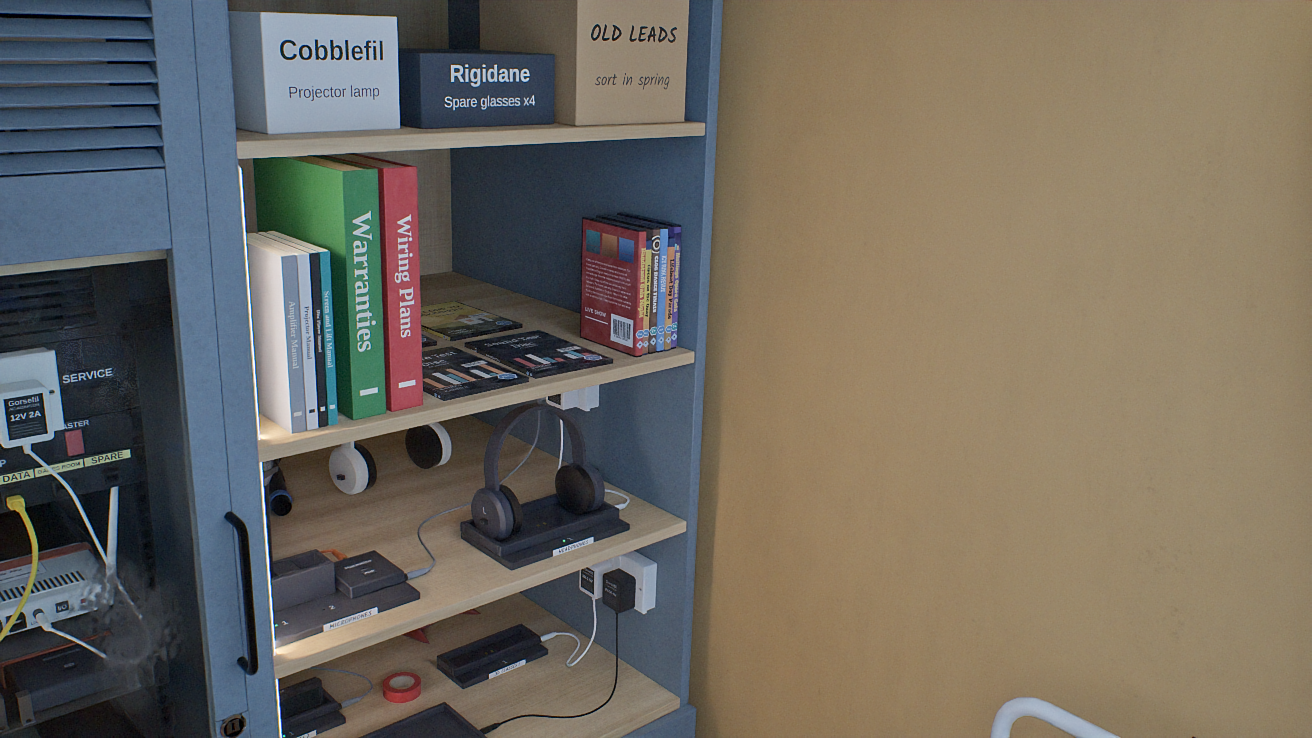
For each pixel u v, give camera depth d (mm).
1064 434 1319
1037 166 1288
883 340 1495
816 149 1527
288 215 1391
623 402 1843
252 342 1245
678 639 1838
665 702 1845
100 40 1111
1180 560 1238
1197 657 1241
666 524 1757
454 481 1891
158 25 1054
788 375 1635
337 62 1272
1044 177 1284
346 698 1823
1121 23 1188
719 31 1565
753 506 1736
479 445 2056
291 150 1197
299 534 1677
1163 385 1220
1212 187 1147
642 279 1620
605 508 1755
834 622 1648
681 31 1541
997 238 1342
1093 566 1319
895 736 1596
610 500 1838
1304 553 1138
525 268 1989
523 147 1933
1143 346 1229
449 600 1502
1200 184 1155
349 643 1397
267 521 1407
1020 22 1274
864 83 1449
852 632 1625
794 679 1732
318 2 1873
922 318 1443
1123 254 1229
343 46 1273
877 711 1614
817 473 1624
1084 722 1270
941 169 1384
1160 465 1237
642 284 1622
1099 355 1270
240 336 1181
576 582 2033
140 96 1064
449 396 1434
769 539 1722
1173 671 1265
